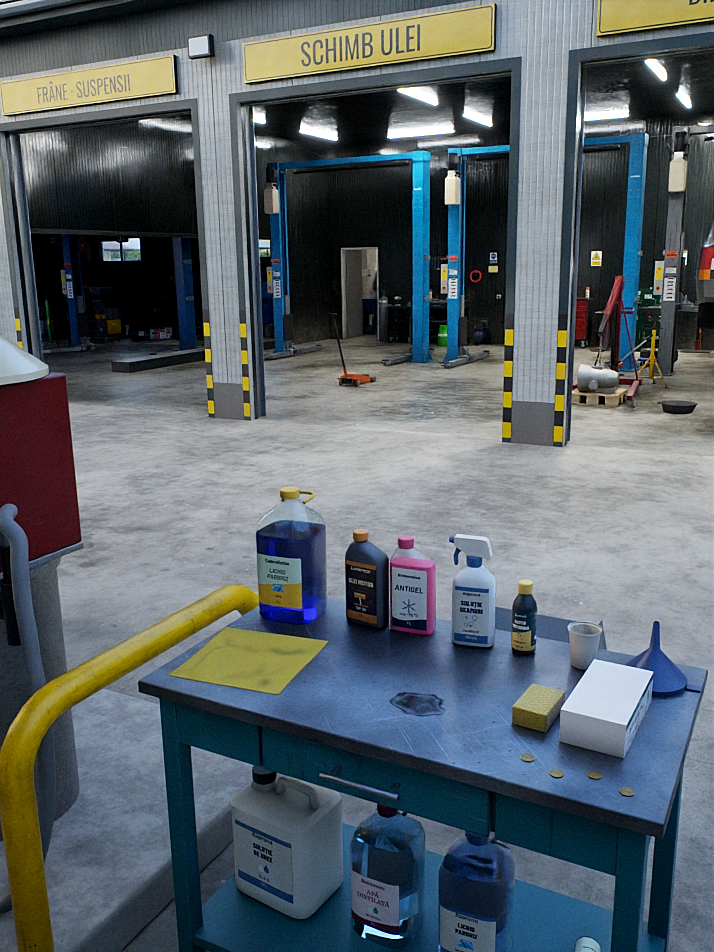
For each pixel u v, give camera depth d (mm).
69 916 2172
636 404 10503
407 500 6433
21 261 11142
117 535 5707
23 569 2037
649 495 6463
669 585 4680
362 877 1959
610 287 17097
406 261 19010
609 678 1702
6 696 2377
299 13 8457
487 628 1979
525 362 8165
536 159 7707
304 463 7680
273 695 1796
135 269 22639
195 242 21551
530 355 8128
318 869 2065
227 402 9923
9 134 10789
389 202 18892
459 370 14054
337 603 2276
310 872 2039
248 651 2000
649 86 13147
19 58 10247
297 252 18686
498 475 7138
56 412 2395
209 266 9626
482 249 18146
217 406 10003
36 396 2327
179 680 1867
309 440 8676
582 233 17120
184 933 2031
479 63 7751
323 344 18956
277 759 1768
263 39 8703
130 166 14002
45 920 2017
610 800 1429
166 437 8946
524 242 7920
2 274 11182
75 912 2185
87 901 2222
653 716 1689
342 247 19669
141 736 2998
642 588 4644
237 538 5604
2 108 10472
